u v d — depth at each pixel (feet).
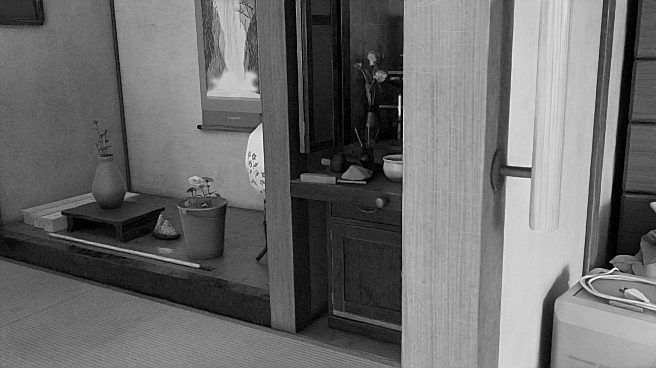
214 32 11.370
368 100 7.395
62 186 12.151
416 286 2.892
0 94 10.911
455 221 2.726
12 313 8.412
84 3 12.170
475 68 2.545
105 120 12.864
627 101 7.442
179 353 7.232
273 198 7.367
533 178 2.655
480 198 2.647
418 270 2.869
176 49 12.073
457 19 2.542
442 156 2.696
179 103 12.318
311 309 7.988
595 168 5.448
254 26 10.886
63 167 12.128
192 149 12.387
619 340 3.909
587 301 4.129
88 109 12.486
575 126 4.648
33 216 10.981
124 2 12.537
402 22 8.380
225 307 8.145
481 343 2.843
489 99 2.583
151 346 7.413
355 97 7.471
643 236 6.243
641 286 4.369
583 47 4.605
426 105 2.687
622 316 3.913
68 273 9.788
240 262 9.068
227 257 9.289
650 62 6.448
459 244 2.738
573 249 5.127
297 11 6.577
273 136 7.183
